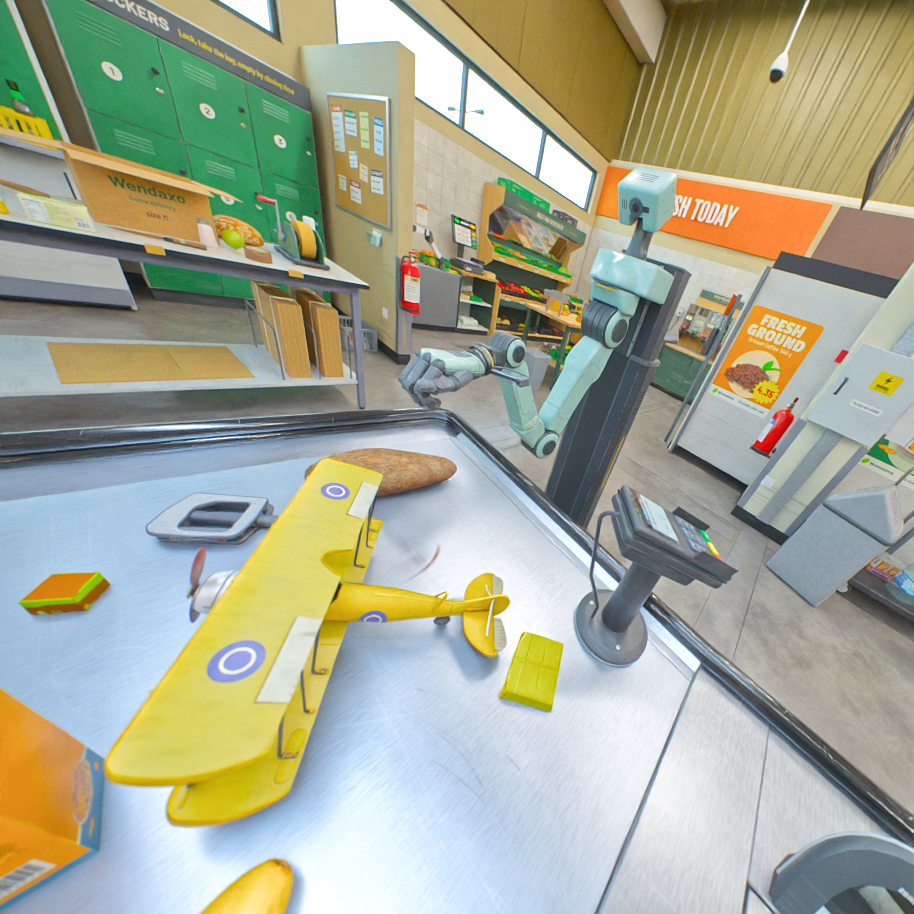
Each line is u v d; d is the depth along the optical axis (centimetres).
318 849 25.5
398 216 252.4
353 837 26.5
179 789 22.4
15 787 18.2
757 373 279.7
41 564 34.8
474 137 413.1
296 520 32.1
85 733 26.6
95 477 45.8
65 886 21.3
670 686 45.5
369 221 275.9
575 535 61.9
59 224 113.9
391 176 244.2
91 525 39.5
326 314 191.3
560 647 43.6
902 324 184.1
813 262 239.0
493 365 68.0
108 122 213.0
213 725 19.6
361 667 36.1
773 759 40.8
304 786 27.9
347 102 251.6
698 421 321.9
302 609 26.8
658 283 84.9
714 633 161.3
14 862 18.9
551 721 37.5
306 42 278.4
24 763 19.0
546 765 34.1
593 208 611.4
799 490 237.4
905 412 193.0
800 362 259.4
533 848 29.0
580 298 692.9
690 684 46.4
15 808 17.9
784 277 251.7
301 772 28.5
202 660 21.4
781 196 451.0
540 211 485.2
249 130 255.4
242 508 47.0
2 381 127.3
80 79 199.8
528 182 490.5
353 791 28.5
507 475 72.8
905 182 384.7
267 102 254.6
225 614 23.8
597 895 27.9
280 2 259.5
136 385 148.8
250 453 58.4
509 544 58.0
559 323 665.2
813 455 222.4
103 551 37.6
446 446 77.6
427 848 27.2
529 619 47.2
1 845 17.9
